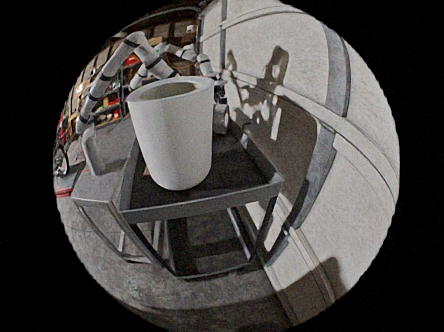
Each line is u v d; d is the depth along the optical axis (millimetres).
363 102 251
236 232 1119
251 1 436
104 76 347
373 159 243
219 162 640
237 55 911
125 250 1032
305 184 537
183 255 951
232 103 1199
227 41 1000
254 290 875
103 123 3118
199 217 1213
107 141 882
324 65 339
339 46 203
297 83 499
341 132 342
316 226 527
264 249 1046
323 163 436
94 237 1020
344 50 197
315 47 330
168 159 394
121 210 381
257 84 723
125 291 682
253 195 471
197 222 1176
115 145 833
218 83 876
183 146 382
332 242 431
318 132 433
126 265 915
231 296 839
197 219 1198
